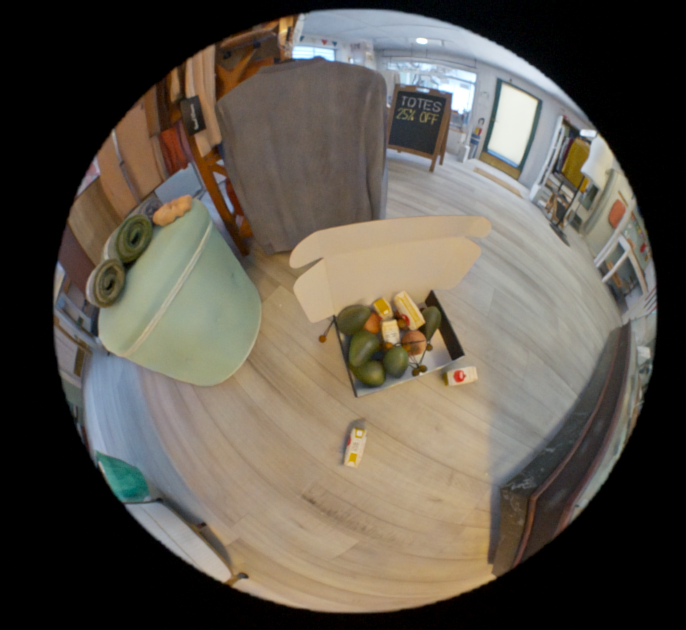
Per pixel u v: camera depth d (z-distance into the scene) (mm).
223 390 475
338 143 357
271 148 326
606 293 725
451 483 335
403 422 446
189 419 405
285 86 176
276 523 261
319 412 463
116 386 362
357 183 465
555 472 130
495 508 236
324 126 304
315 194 487
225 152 292
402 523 276
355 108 265
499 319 594
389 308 492
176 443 343
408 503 316
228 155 304
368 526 277
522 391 451
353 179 453
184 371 327
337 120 295
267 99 197
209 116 157
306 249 263
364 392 490
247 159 333
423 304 625
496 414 428
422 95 764
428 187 1111
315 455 401
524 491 159
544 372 470
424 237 325
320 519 289
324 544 229
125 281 154
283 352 546
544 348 520
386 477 367
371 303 531
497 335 563
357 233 269
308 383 502
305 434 430
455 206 989
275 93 188
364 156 391
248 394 477
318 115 272
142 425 324
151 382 441
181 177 1011
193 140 240
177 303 245
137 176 246
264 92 175
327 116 279
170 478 242
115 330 127
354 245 298
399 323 490
